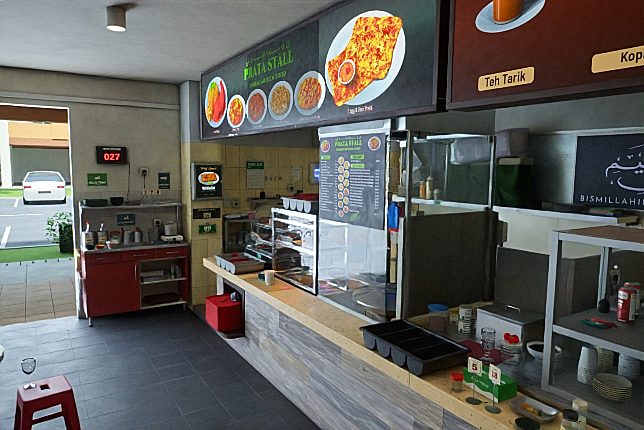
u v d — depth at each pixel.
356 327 2.836
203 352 4.519
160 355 4.435
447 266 2.969
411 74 2.281
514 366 2.261
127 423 3.268
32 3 2.899
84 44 3.888
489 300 3.226
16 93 4.891
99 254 5.126
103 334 4.958
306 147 6.885
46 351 4.492
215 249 5.860
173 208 5.921
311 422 3.312
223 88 4.459
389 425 2.588
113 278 5.228
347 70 2.732
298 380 3.481
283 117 3.443
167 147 5.806
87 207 5.172
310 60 3.080
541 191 3.871
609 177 3.397
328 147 3.235
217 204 5.802
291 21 3.192
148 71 4.991
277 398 3.647
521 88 1.783
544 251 3.850
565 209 3.400
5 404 3.502
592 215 3.196
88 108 5.293
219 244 5.883
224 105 4.458
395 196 5.335
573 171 3.619
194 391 3.741
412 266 2.802
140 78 5.409
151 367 4.171
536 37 1.721
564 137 3.683
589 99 3.485
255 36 3.576
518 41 1.785
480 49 1.935
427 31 2.178
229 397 3.652
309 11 2.980
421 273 2.849
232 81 4.257
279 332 3.718
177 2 2.846
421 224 2.808
